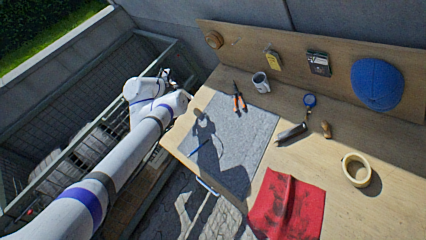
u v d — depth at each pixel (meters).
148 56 2.438
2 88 1.563
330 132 0.930
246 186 0.885
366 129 0.906
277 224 0.748
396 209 0.697
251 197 0.853
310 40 0.884
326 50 0.871
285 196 0.807
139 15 2.079
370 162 0.814
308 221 0.742
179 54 1.799
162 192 1.774
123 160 0.584
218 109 1.233
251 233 1.390
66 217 0.414
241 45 1.217
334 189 0.787
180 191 1.734
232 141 1.056
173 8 1.577
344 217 0.722
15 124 1.600
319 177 0.830
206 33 1.358
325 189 0.796
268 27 1.116
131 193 1.537
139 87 0.938
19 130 1.647
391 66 0.733
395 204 0.706
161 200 1.729
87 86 1.985
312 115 1.029
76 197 0.451
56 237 0.385
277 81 1.254
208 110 1.250
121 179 0.555
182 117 1.279
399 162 0.786
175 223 1.572
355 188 0.770
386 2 0.699
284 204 0.781
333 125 0.962
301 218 0.754
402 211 0.689
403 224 0.667
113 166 0.555
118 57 2.187
